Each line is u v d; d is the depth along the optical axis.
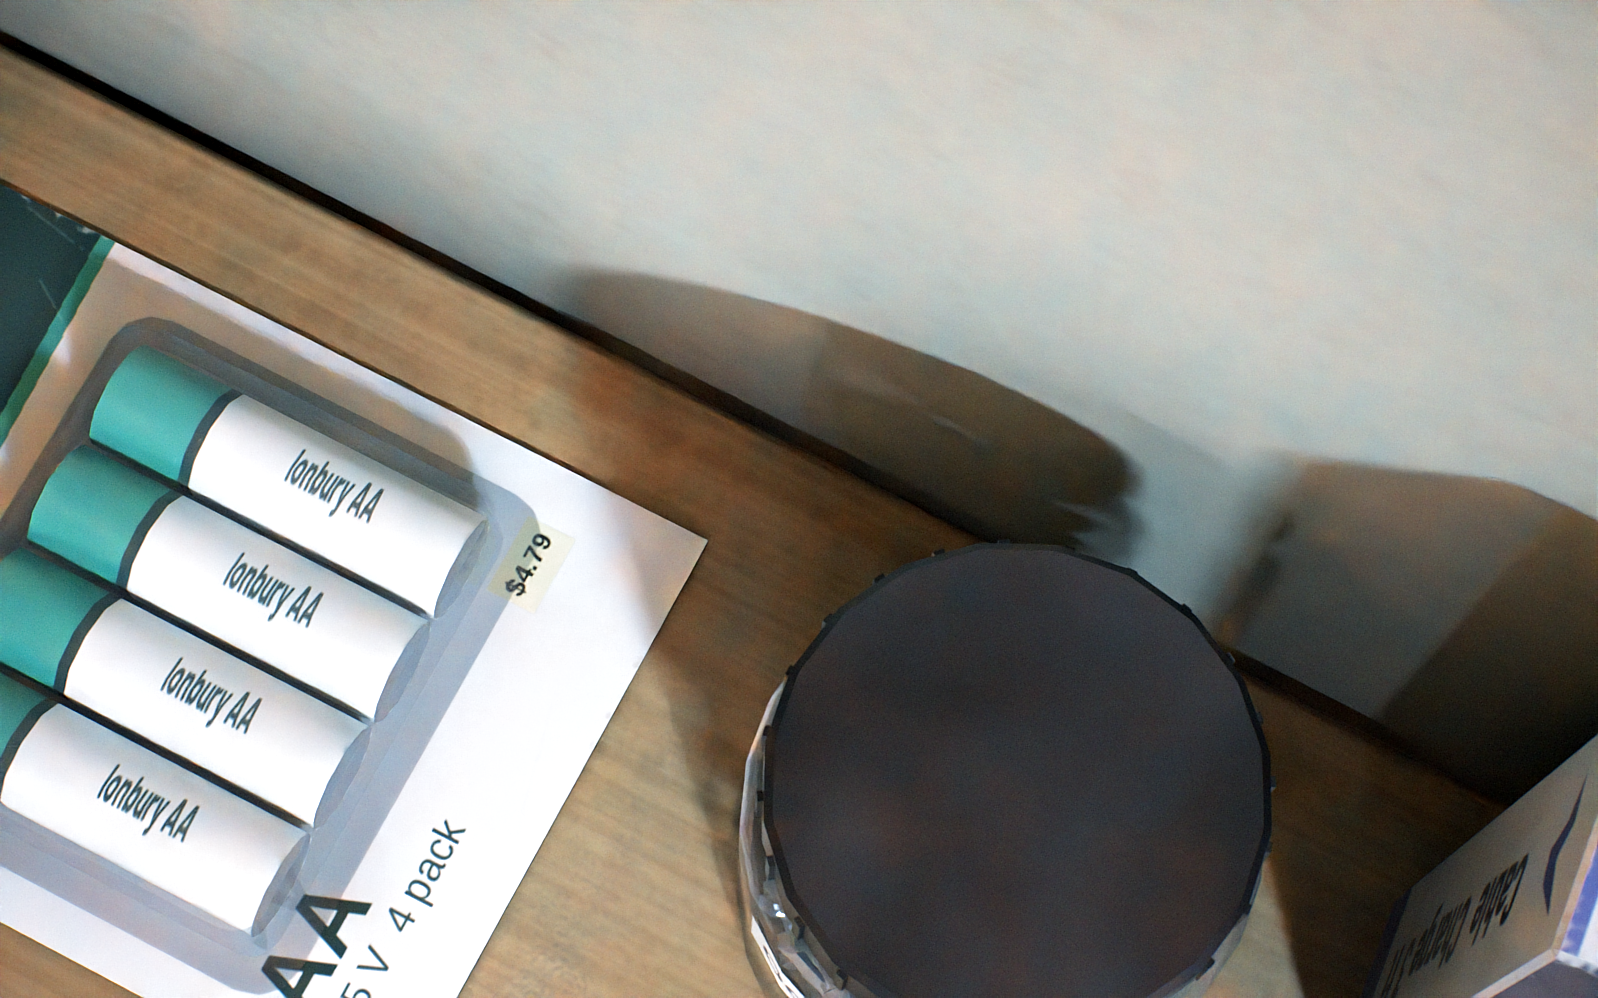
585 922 0.426
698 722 0.433
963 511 0.443
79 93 0.455
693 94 0.355
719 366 0.438
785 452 0.443
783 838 0.357
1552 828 0.334
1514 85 0.265
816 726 0.360
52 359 0.444
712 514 0.441
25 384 0.443
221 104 0.442
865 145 0.344
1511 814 0.363
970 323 0.376
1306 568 0.396
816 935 0.355
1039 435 0.400
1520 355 0.311
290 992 0.422
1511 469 0.337
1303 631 0.418
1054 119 0.315
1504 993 0.332
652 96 0.361
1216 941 0.355
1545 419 0.322
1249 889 0.357
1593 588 0.356
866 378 0.413
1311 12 0.271
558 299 0.446
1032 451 0.406
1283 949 0.427
